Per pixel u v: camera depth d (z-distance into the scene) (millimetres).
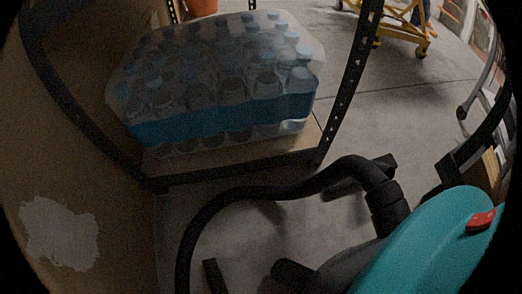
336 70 760
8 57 61
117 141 360
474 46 1367
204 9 1189
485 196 90
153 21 650
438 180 424
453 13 1272
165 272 348
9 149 80
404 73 753
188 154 436
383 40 959
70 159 208
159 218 434
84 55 259
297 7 1270
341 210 426
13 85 88
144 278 289
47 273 66
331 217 419
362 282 91
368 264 106
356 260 165
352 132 565
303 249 379
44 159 150
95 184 257
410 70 771
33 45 103
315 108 633
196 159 427
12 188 71
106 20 325
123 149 379
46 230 113
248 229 417
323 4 1341
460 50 1072
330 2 1392
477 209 83
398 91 674
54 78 153
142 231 363
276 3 1339
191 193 478
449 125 548
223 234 411
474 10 779
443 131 534
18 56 88
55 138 180
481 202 86
